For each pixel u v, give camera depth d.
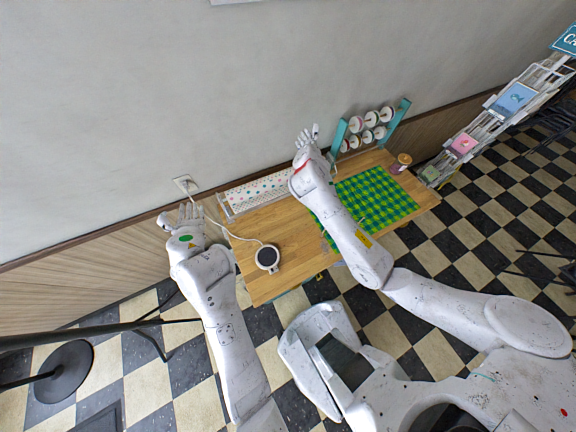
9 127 0.443
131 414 1.237
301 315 1.296
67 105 0.460
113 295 1.379
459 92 1.384
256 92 0.660
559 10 1.135
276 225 1.015
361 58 0.751
